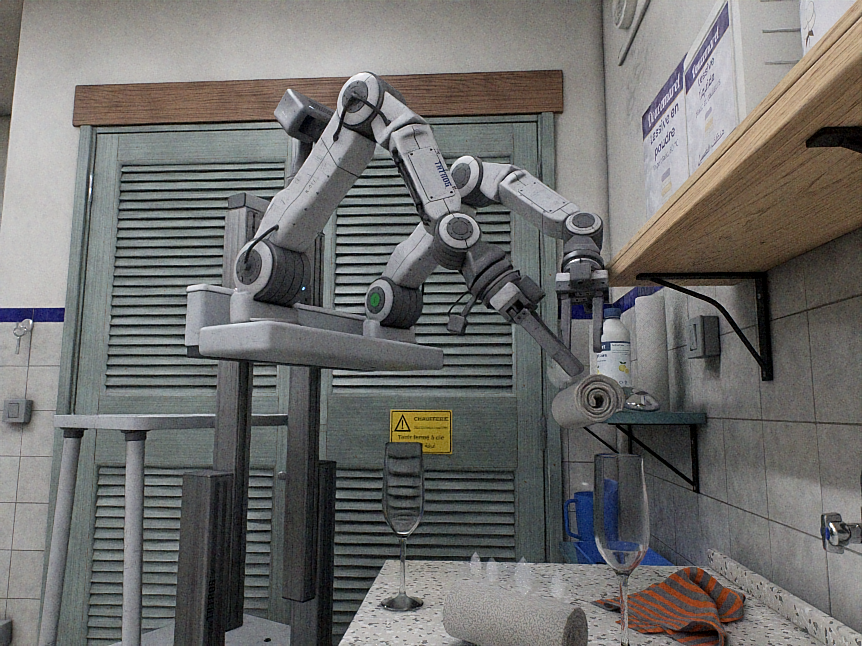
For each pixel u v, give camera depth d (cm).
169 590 195.0
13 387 206.3
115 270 210.9
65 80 220.2
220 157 212.2
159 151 214.0
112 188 213.4
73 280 207.9
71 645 193.6
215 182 212.9
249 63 216.3
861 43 36.1
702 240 76.3
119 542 198.5
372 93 94.6
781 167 53.1
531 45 210.0
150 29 220.8
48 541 196.7
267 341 95.2
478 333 199.0
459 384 197.1
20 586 197.2
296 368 138.6
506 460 192.1
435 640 70.8
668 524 140.9
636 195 166.8
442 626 75.3
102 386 204.6
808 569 82.2
